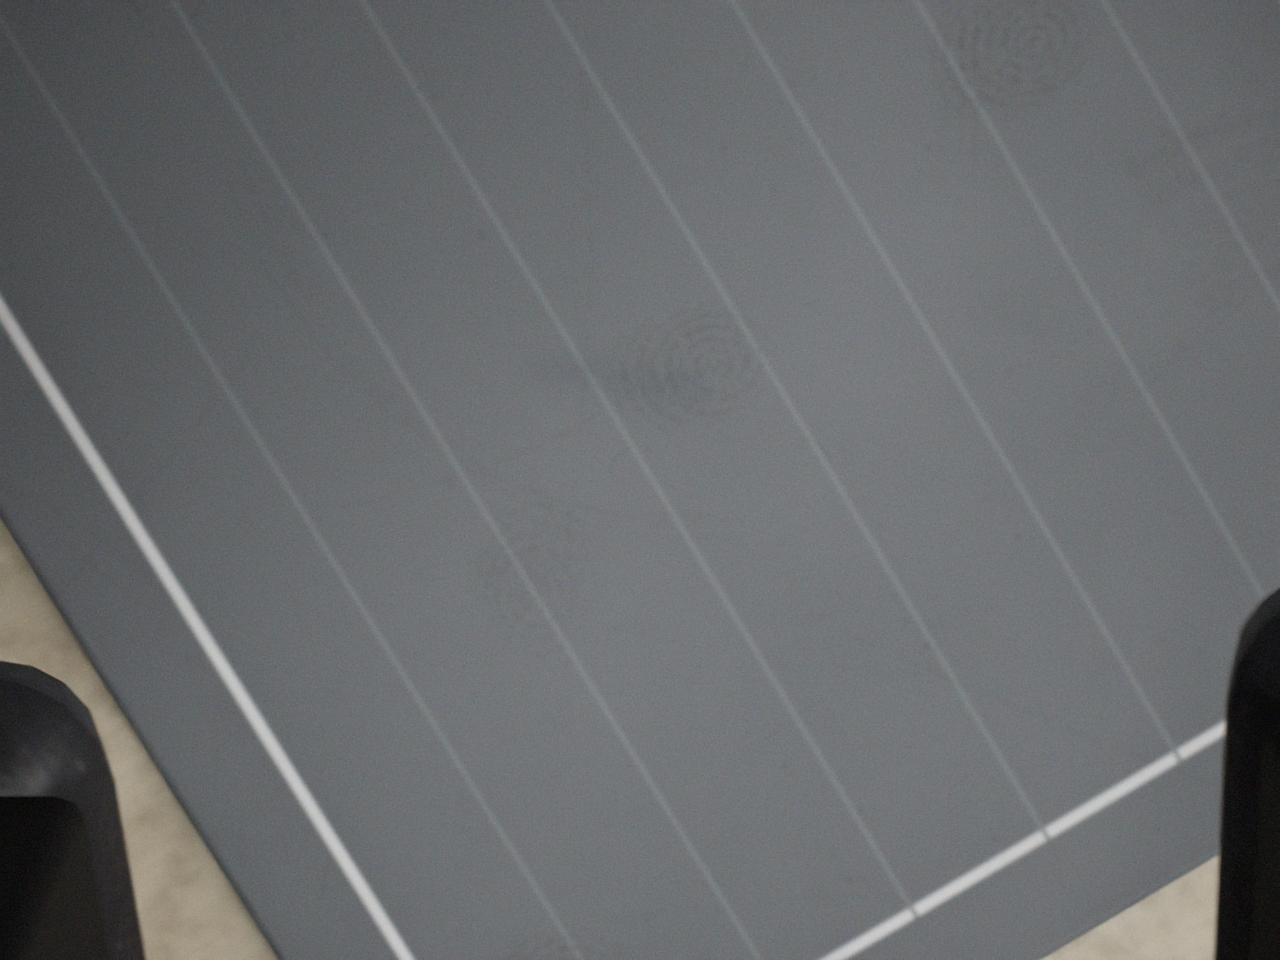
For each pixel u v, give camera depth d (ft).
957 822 0.789
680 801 0.788
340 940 0.791
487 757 0.786
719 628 0.783
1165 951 0.804
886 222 0.771
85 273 0.771
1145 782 0.788
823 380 0.776
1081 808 0.789
